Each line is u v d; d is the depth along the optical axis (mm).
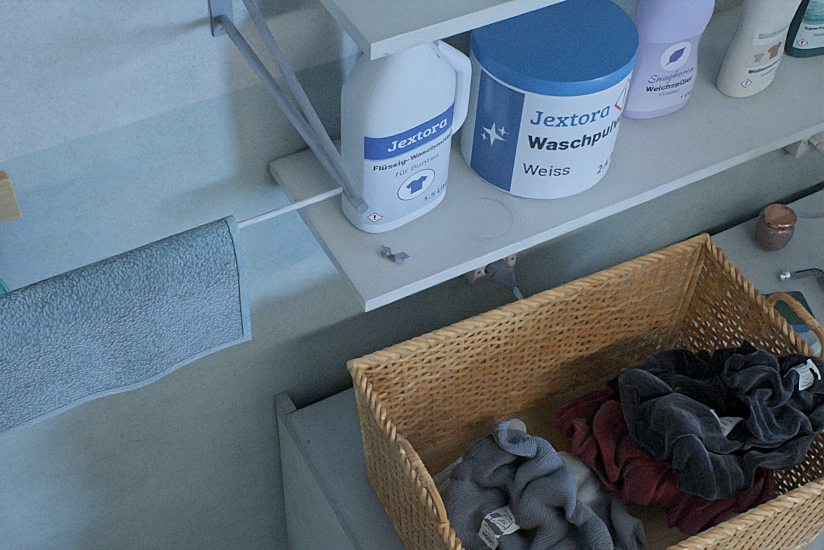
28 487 1521
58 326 881
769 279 1848
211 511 1809
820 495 1333
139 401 1509
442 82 1120
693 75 1358
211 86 1186
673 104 1373
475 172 1299
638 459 1421
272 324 1536
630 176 1308
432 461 1577
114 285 888
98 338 913
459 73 1177
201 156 1250
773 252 1890
